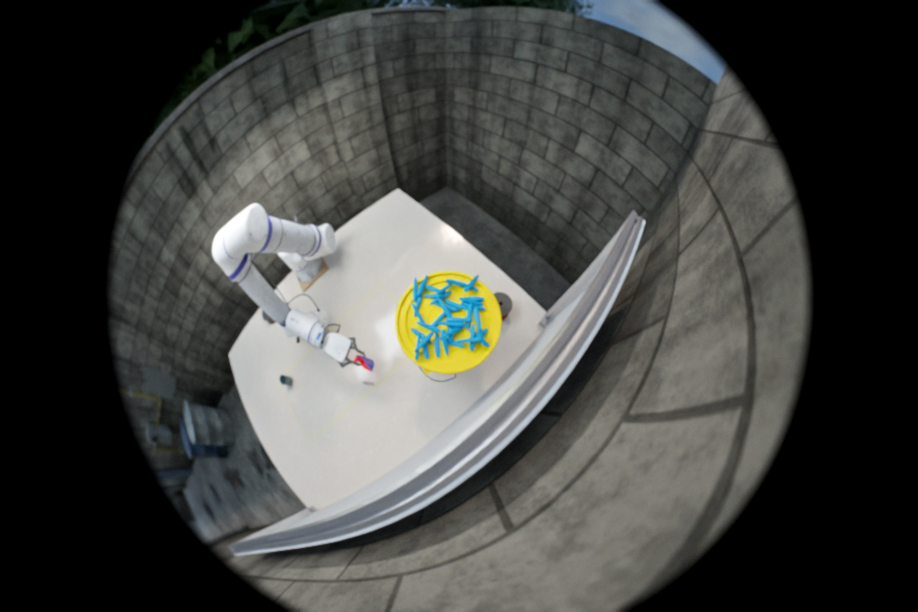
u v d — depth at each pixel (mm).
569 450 246
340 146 1209
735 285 75
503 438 234
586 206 1393
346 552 158
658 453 89
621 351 359
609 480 120
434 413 906
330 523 145
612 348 415
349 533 142
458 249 1239
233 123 321
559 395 491
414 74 1082
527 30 443
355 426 857
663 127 438
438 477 218
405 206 1377
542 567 50
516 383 286
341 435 828
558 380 263
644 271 525
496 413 247
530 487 226
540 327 1069
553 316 997
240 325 1435
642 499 57
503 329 1064
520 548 98
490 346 655
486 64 934
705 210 197
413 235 1277
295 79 462
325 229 959
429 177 2316
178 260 402
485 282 1161
